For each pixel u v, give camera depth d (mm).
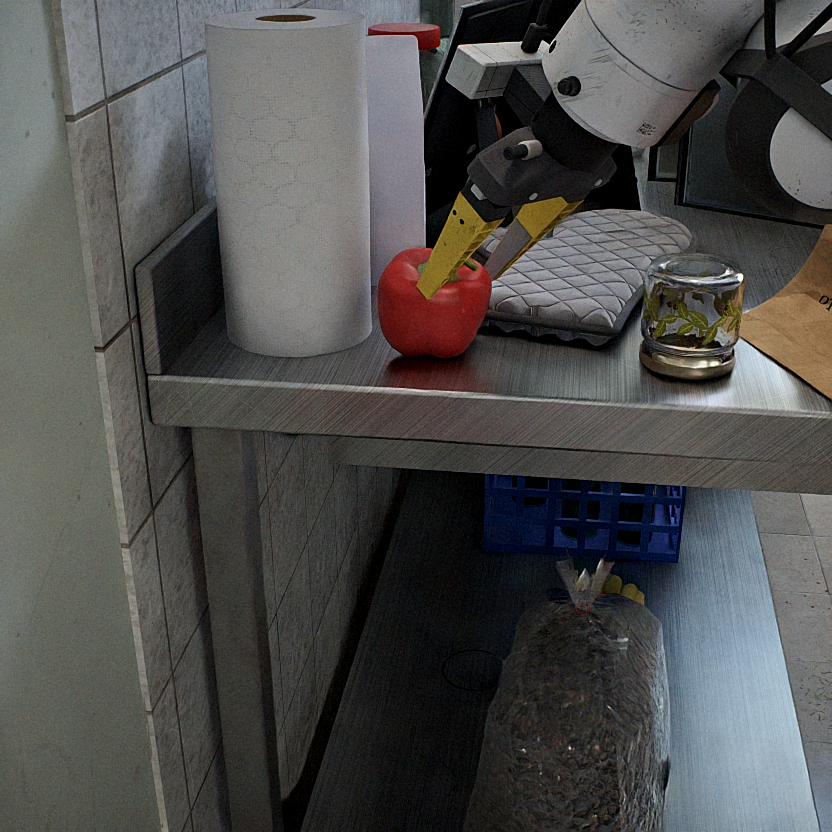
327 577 1539
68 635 752
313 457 1415
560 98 684
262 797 1017
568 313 867
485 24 1025
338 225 827
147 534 869
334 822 1333
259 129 786
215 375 828
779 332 878
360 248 853
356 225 841
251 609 931
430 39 1166
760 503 2375
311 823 1331
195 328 895
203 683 1026
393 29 1171
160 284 815
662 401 786
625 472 1015
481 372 831
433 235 1123
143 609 869
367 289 877
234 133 796
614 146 719
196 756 1017
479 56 717
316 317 846
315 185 805
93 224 740
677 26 635
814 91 555
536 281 920
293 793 1409
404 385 811
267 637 978
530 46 749
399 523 1926
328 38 769
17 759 688
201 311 907
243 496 887
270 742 1009
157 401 836
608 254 981
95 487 783
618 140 687
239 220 824
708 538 1878
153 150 834
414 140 949
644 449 798
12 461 663
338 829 1323
